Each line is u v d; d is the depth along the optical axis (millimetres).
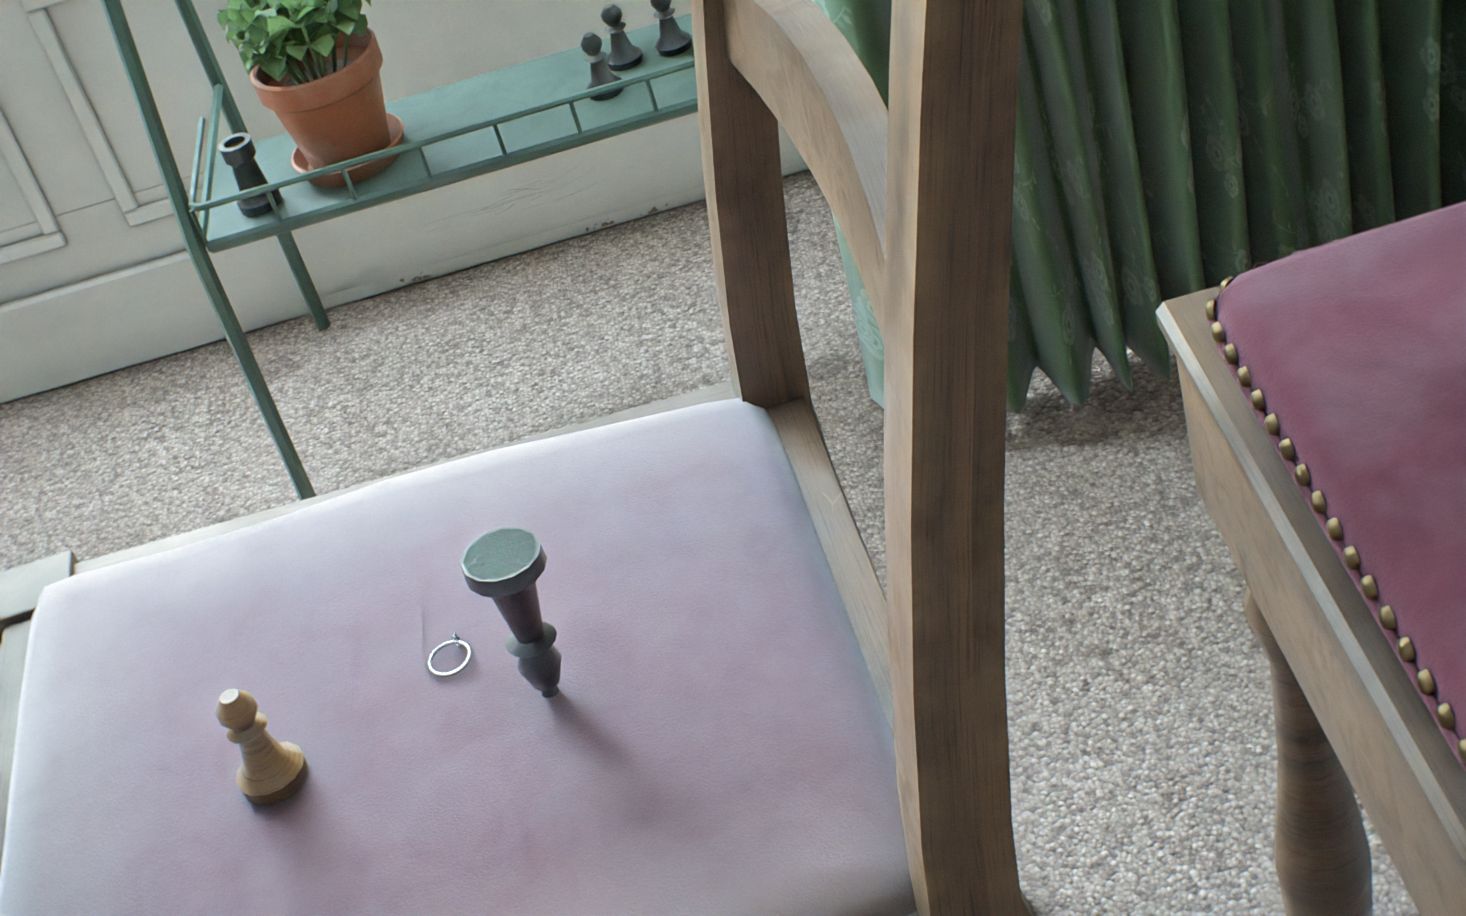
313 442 1951
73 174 2022
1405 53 1579
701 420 1065
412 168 1698
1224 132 1569
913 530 684
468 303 2071
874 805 843
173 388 2084
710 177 1014
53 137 1998
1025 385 1710
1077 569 1575
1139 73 1563
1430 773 728
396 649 972
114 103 1987
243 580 1043
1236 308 920
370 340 2063
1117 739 1438
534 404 1911
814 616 934
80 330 2102
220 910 872
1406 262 904
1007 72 600
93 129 1992
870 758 862
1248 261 1629
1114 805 1395
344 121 1671
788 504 1002
